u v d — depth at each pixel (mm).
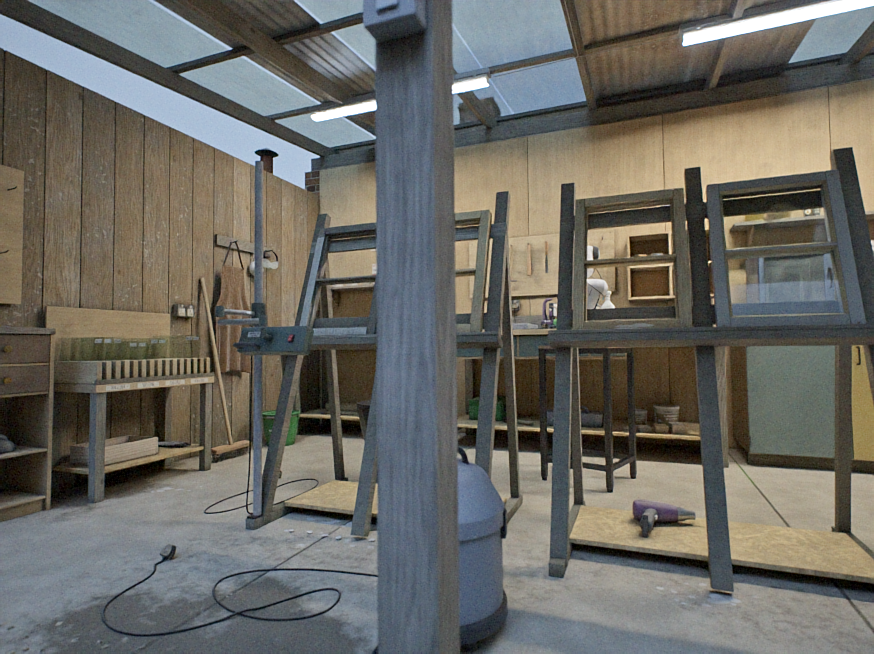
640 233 3792
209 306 3802
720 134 3835
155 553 1924
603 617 1438
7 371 2324
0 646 1338
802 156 3639
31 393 2416
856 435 2985
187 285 3622
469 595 1250
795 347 3109
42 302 2749
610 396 2664
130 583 1681
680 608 1484
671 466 3198
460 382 4527
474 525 1256
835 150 1883
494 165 4480
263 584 1660
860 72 3583
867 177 3497
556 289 4220
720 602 1518
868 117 3508
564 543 1747
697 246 1940
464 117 18354
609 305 3657
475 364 4481
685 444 3848
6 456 2318
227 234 3986
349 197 5020
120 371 2708
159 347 3353
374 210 4911
